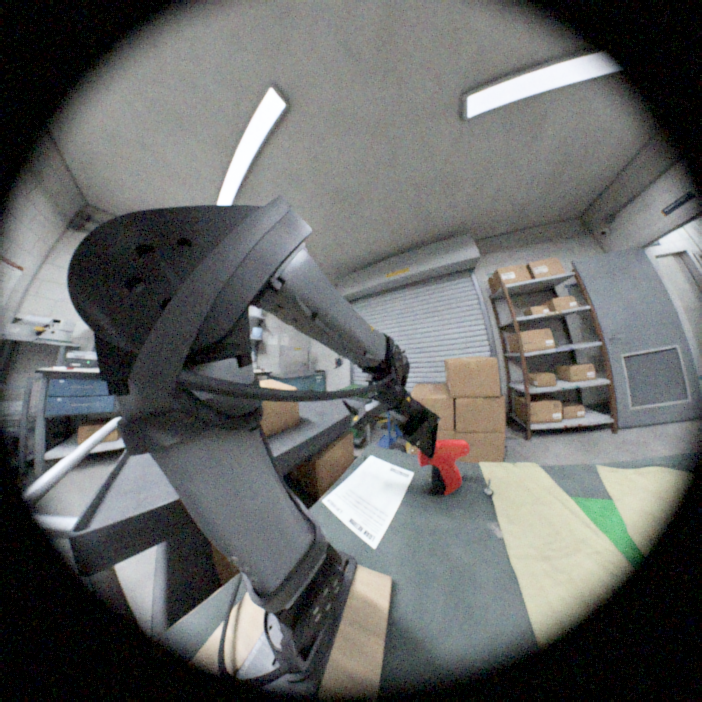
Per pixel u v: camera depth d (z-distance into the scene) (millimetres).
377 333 189
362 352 163
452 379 913
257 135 547
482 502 134
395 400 222
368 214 1498
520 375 1175
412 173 970
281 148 709
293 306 98
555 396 859
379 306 2540
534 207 916
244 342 59
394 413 222
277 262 66
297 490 362
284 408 377
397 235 1836
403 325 2209
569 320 873
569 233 842
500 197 975
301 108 466
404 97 410
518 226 1255
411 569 69
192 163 563
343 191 1191
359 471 287
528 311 1076
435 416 195
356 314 154
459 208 1263
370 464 313
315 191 1163
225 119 394
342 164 915
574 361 767
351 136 687
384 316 2442
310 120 551
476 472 207
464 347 1629
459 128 522
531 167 567
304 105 451
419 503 173
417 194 1188
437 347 1849
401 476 255
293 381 2233
